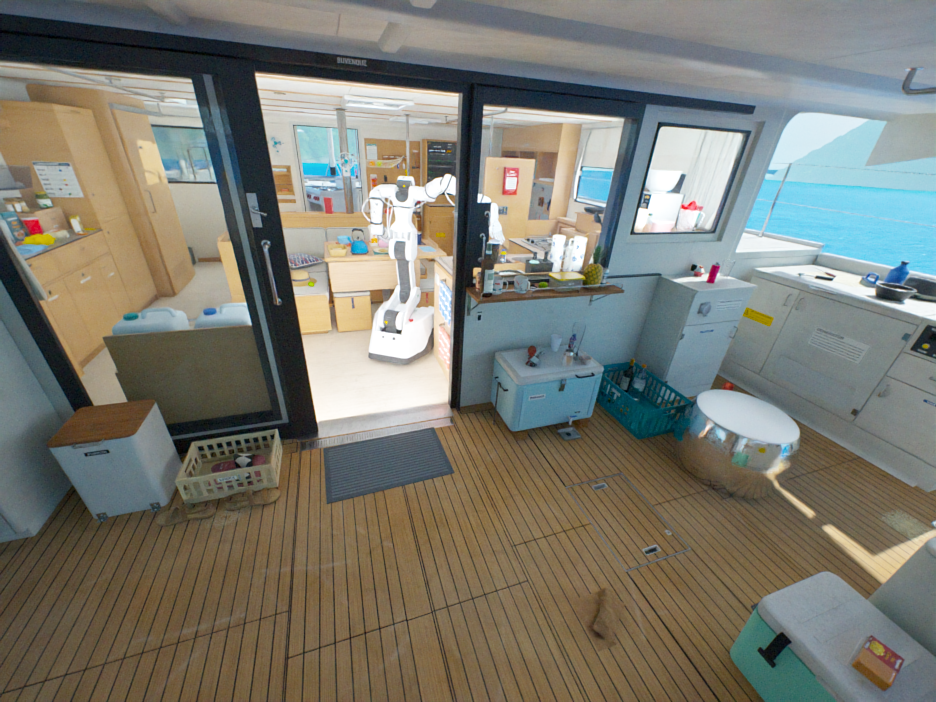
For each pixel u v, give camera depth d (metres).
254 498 1.969
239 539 1.778
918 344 2.212
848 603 1.288
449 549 1.783
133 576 1.606
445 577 1.664
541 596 1.612
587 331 2.833
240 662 1.358
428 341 3.371
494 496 2.071
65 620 1.449
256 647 1.401
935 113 2.558
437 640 1.448
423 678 1.342
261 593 1.570
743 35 1.260
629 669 1.395
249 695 1.279
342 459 2.256
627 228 2.513
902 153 2.724
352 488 2.067
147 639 1.407
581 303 2.689
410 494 2.057
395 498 2.027
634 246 2.601
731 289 2.587
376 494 2.046
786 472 2.032
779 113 2.465
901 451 2.335
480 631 1.483
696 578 1.714
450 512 1.966
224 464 2.133
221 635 1.430
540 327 2.675
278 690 1.294
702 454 2.155
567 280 2.369
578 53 1.579
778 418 2.161
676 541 1.880
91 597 1.526
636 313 2.904
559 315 2.678
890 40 1.234
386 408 2.727
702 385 3.031
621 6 1.076
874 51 1.353
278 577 1.631
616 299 2.775
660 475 2.269
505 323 2.564
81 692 1.265
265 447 2.321
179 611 1.495
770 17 1.098
